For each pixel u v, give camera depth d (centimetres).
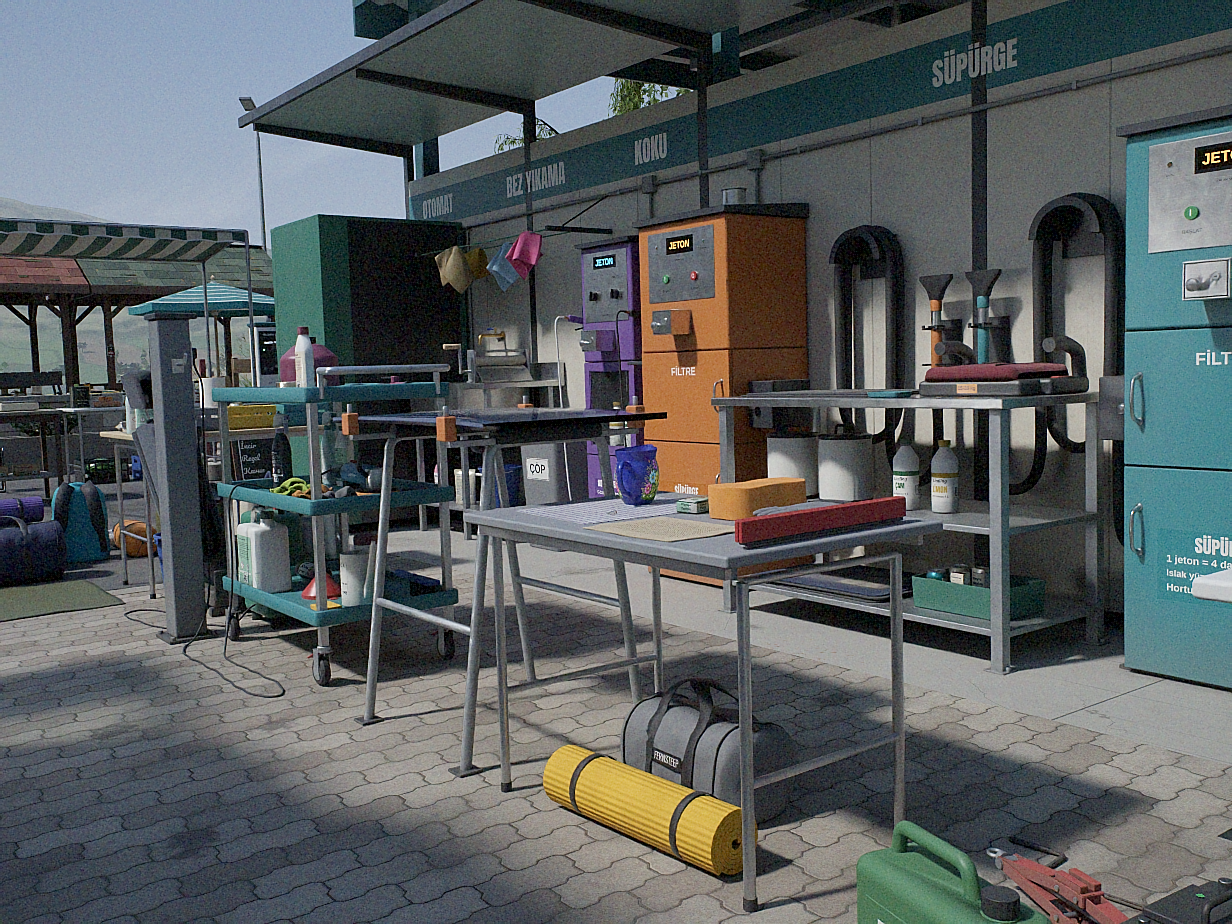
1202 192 305.9
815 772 259.6
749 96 501.8
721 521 223.6
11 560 529.9
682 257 474.3
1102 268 378.3
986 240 412.4
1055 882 184.7
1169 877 203.8
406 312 681.7
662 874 210.3
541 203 636.5
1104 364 368.8
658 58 895.9
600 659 365.1
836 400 376.0
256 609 431.7
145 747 292.9
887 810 236.8
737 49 538.3
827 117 467.3
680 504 237.0
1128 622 331.0
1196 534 313.6
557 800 240.4
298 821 240.9
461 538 637.8
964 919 148.8
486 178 680.4
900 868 163.6
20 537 533.5
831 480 403.0
